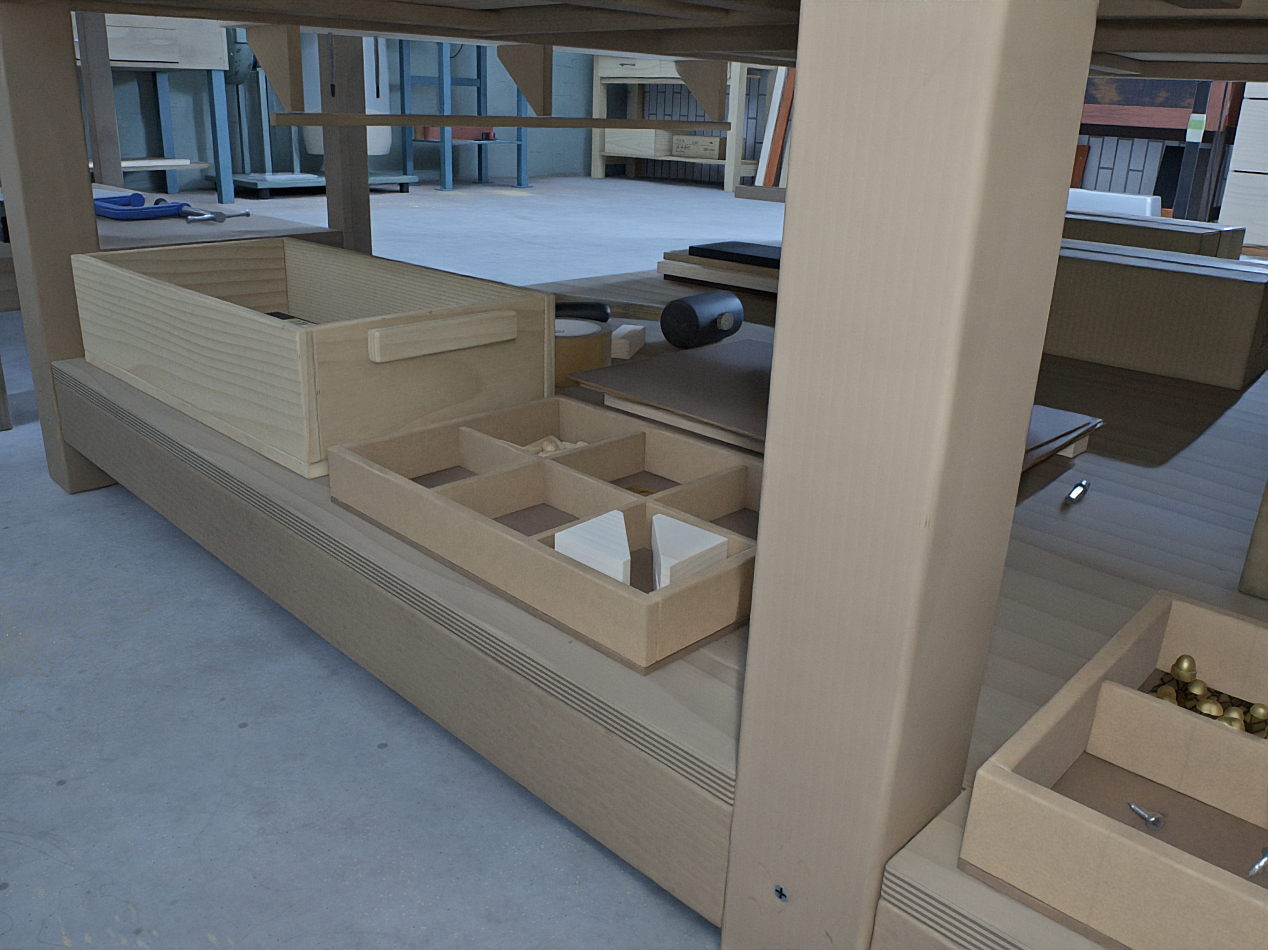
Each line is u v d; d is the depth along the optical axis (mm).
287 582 699
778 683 381
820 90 311
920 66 286
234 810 602
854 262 316
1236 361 1060
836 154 312
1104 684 415
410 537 613
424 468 719
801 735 379
